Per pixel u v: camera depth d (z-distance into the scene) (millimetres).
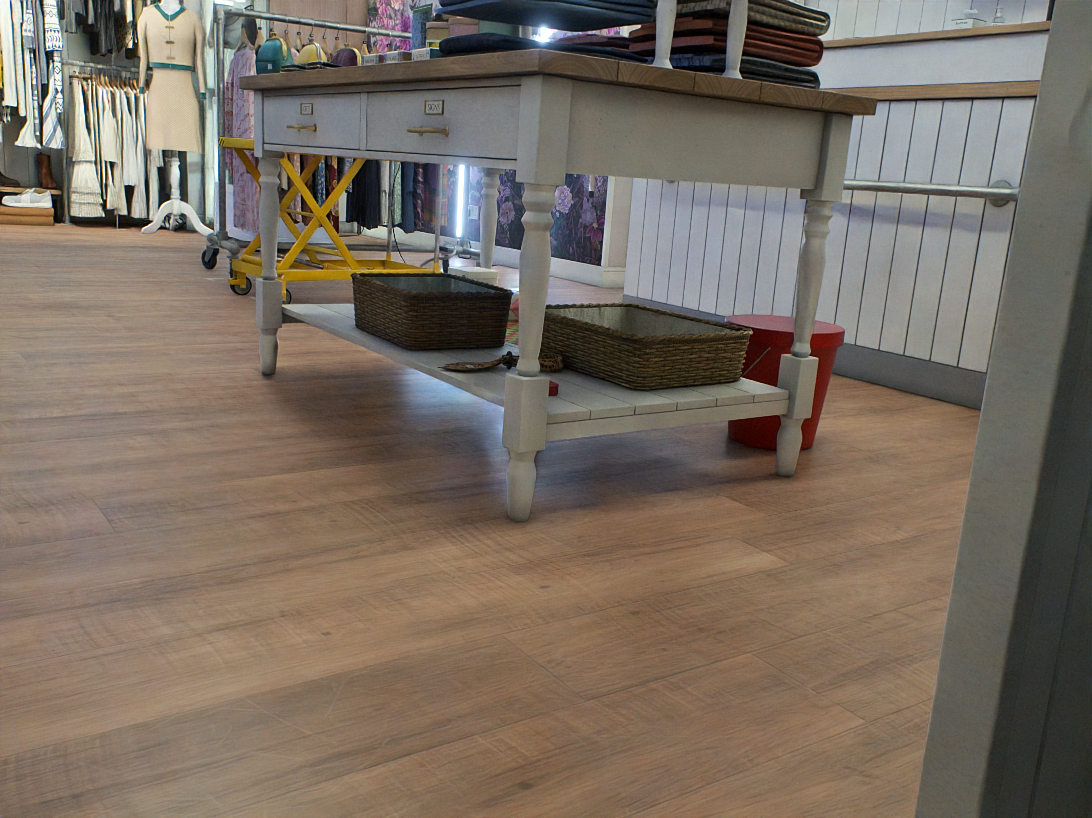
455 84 1801
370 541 1628
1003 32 2800
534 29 5642
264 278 2721
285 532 1642
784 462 2145
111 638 1259
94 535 1578
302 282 4794
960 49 2925
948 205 3006
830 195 2009
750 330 2134
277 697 1148
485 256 3090
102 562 1481
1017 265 576
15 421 2166
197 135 6698
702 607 1467
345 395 2605
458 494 1889
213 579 1447
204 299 4048
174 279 4570
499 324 2340
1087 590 642
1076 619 643
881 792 1051
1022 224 572
